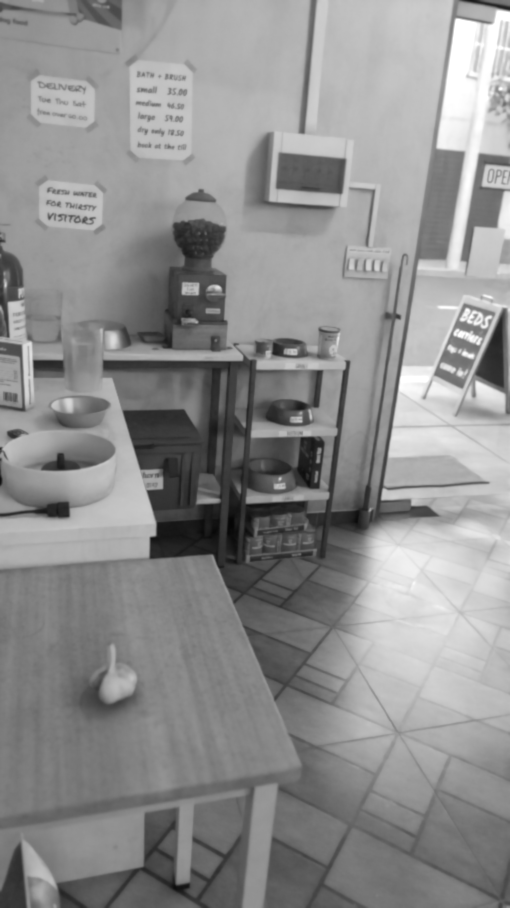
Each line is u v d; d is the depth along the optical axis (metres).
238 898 0.906
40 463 1.358
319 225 2.595
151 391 2.662
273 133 2.361
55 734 0.807
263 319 2.675
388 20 2.386
